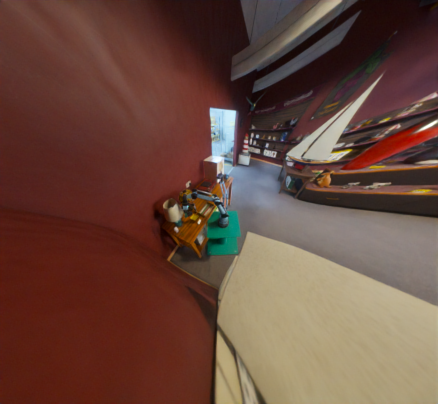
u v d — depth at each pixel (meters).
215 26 1.255
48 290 0.149
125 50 0.678
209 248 1.823
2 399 0.093
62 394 0.096
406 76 2.756
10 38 0.509
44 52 0.536
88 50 0.596
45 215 0.553
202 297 0.386
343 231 1.938
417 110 2.892
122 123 0.654
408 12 2.547
